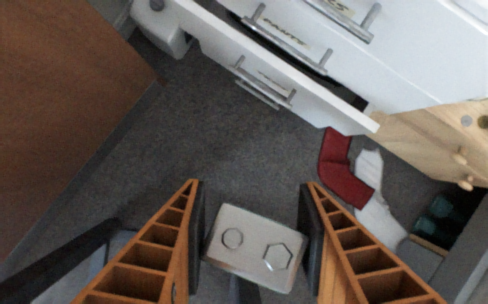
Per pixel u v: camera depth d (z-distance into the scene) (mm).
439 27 359
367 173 1297
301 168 1289
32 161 765
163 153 1265
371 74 560
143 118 1260
